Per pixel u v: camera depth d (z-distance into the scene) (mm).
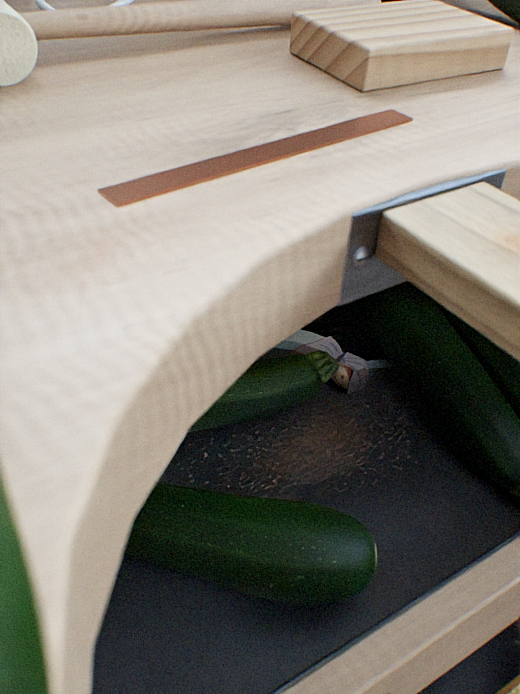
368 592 372
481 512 417
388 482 432
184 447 445
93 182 255
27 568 96
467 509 418
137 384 173
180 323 193
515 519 415
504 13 460
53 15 347
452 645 321
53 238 223
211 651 343
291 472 434
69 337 185
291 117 314
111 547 170
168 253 220
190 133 294
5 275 206
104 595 169
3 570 89
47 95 319
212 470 432
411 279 255
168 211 241
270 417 470
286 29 424
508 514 417
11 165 262
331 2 420
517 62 396
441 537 402
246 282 216
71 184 253
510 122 323
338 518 348
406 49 340
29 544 136
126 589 366
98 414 164
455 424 437
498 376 455
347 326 553
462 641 327
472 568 326
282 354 495
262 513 348
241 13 394
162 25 375
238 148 285
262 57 379
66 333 186
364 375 478
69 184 253
